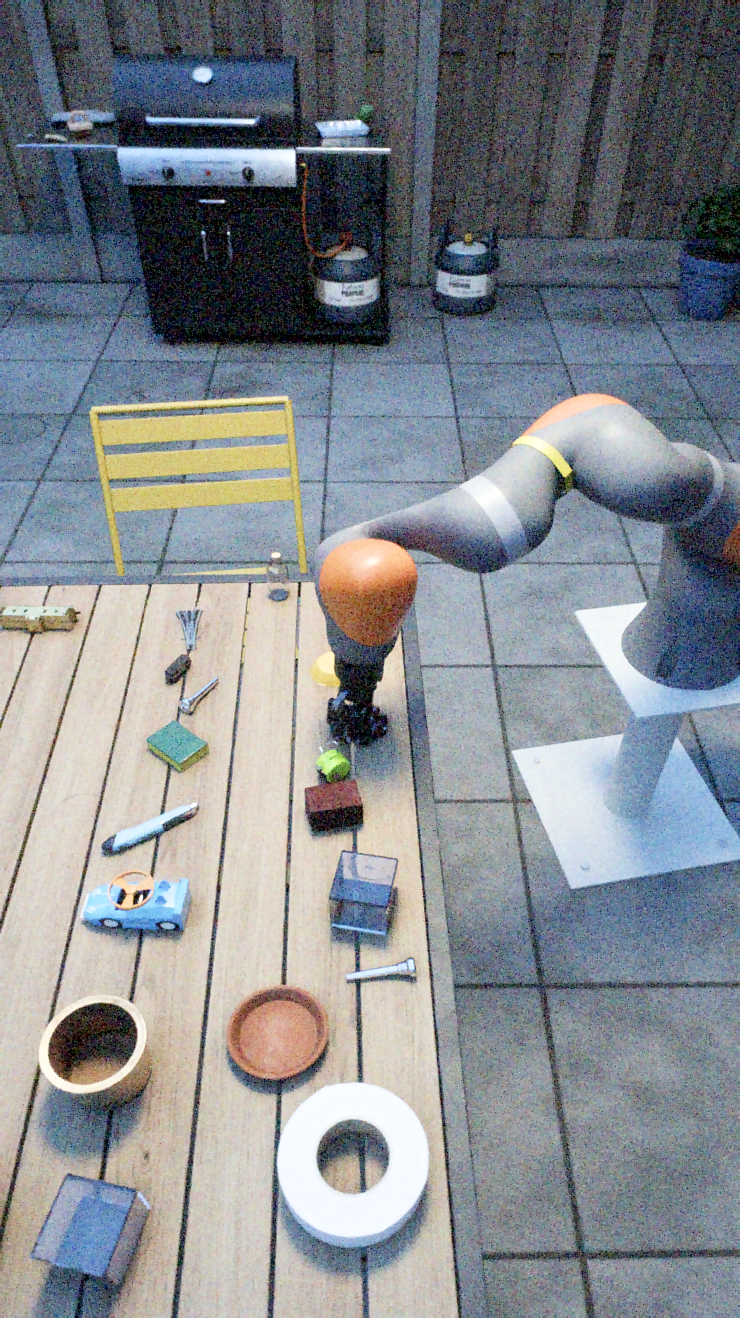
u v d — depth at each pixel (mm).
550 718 2465
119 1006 1032
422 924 1214
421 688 1537
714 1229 1585
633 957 1957
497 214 4452
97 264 4557
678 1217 1597
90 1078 1060
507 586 2878
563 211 4414
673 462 1211
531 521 1211
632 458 1198
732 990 1907
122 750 1428
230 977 1156
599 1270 1539
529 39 3888
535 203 4416
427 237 4480
